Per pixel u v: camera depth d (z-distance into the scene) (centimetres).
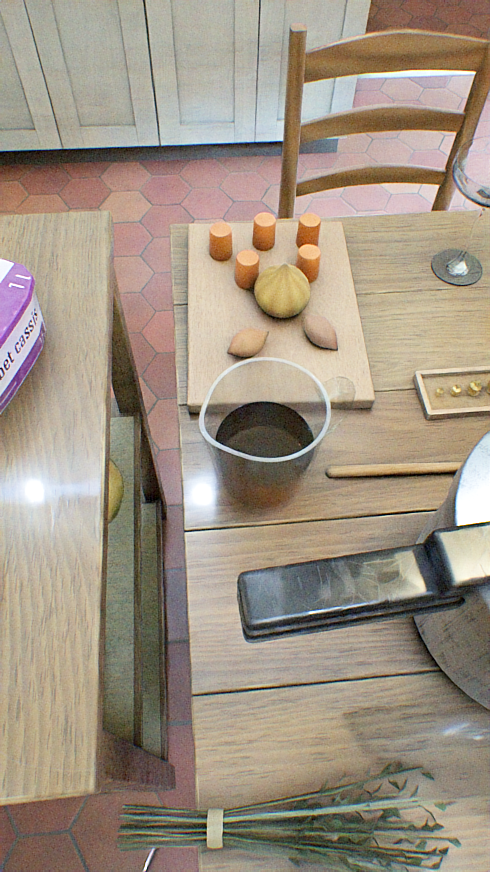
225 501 64.8
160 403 162.3
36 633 47.6
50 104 189.3
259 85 190.5
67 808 114.1
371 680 55.7
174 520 144.8
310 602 40.4
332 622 42.5
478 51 100.8
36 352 61.1
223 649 56.8
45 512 52.9
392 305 80.2
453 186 119.7
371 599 40.6
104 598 50.9
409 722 53.9
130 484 96.5
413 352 76.1
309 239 80.5
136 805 49.3
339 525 63.6
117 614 85.8
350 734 53.3
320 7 174.1
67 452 56.1
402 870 46.2
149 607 122.0
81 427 57.6
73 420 57.9
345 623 42.8
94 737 44.0
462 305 80.4
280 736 53.1
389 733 53.4
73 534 51.9
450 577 39.2
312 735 53.2
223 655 56.5
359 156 220.8
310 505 64.7
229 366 71.8
